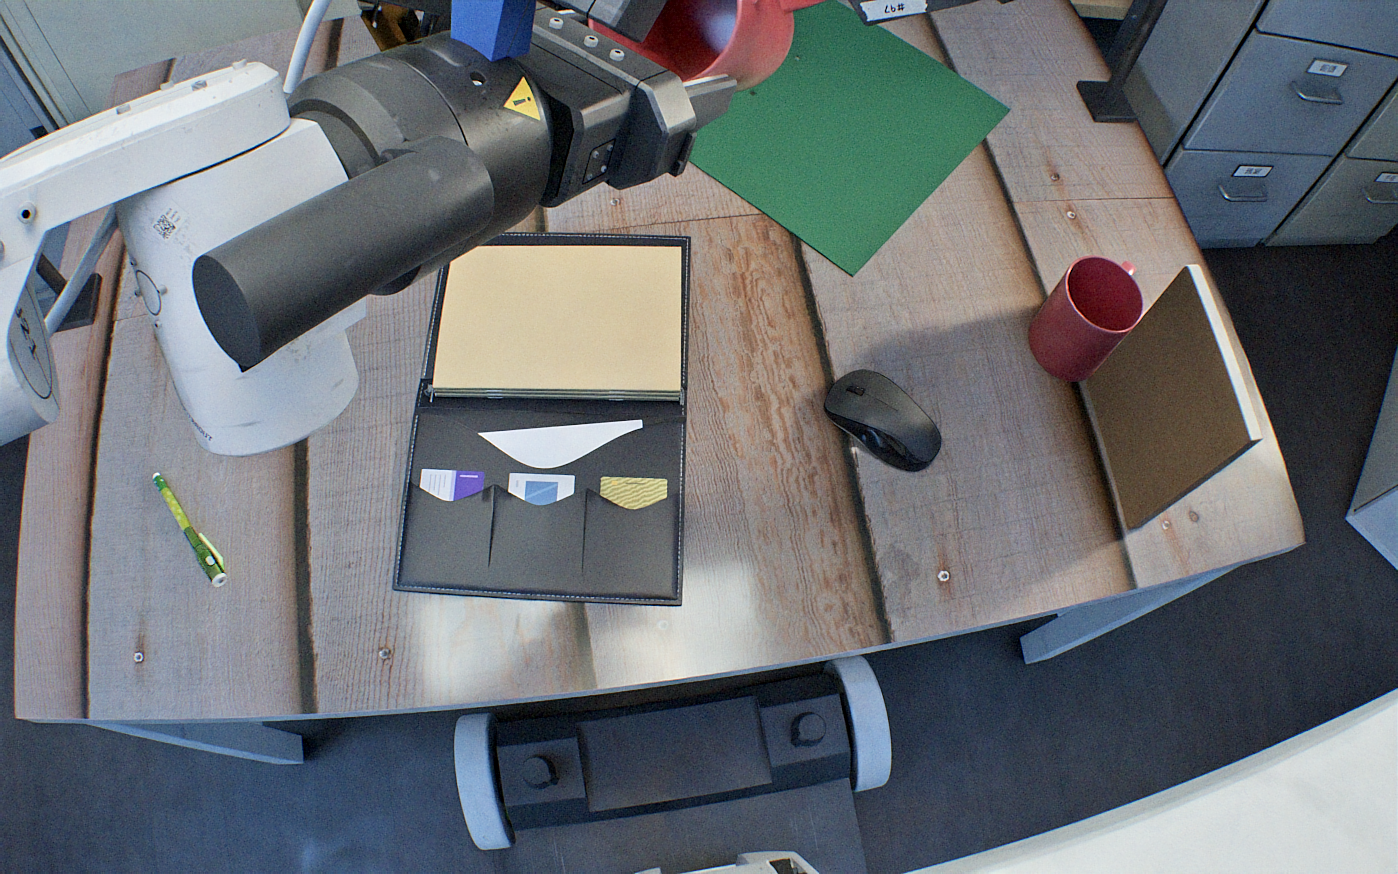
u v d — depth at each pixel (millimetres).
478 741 1157
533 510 747
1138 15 1342
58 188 209
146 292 252
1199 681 1391
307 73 954
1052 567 749
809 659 721
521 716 1350
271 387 271
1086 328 743
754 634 721
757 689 1203
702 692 1377
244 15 1087
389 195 253
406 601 719
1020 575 746
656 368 783
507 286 812
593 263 827
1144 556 755
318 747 1308
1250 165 1462
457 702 688
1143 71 1456
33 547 714
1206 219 1635
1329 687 1380
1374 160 1468
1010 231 890
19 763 1235
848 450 787
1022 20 1032
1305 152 1431
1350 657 1403
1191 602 1450
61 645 679
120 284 833
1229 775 81
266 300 221
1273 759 71
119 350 802
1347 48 1153
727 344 824
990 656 1409
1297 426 1602
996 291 860
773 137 921
